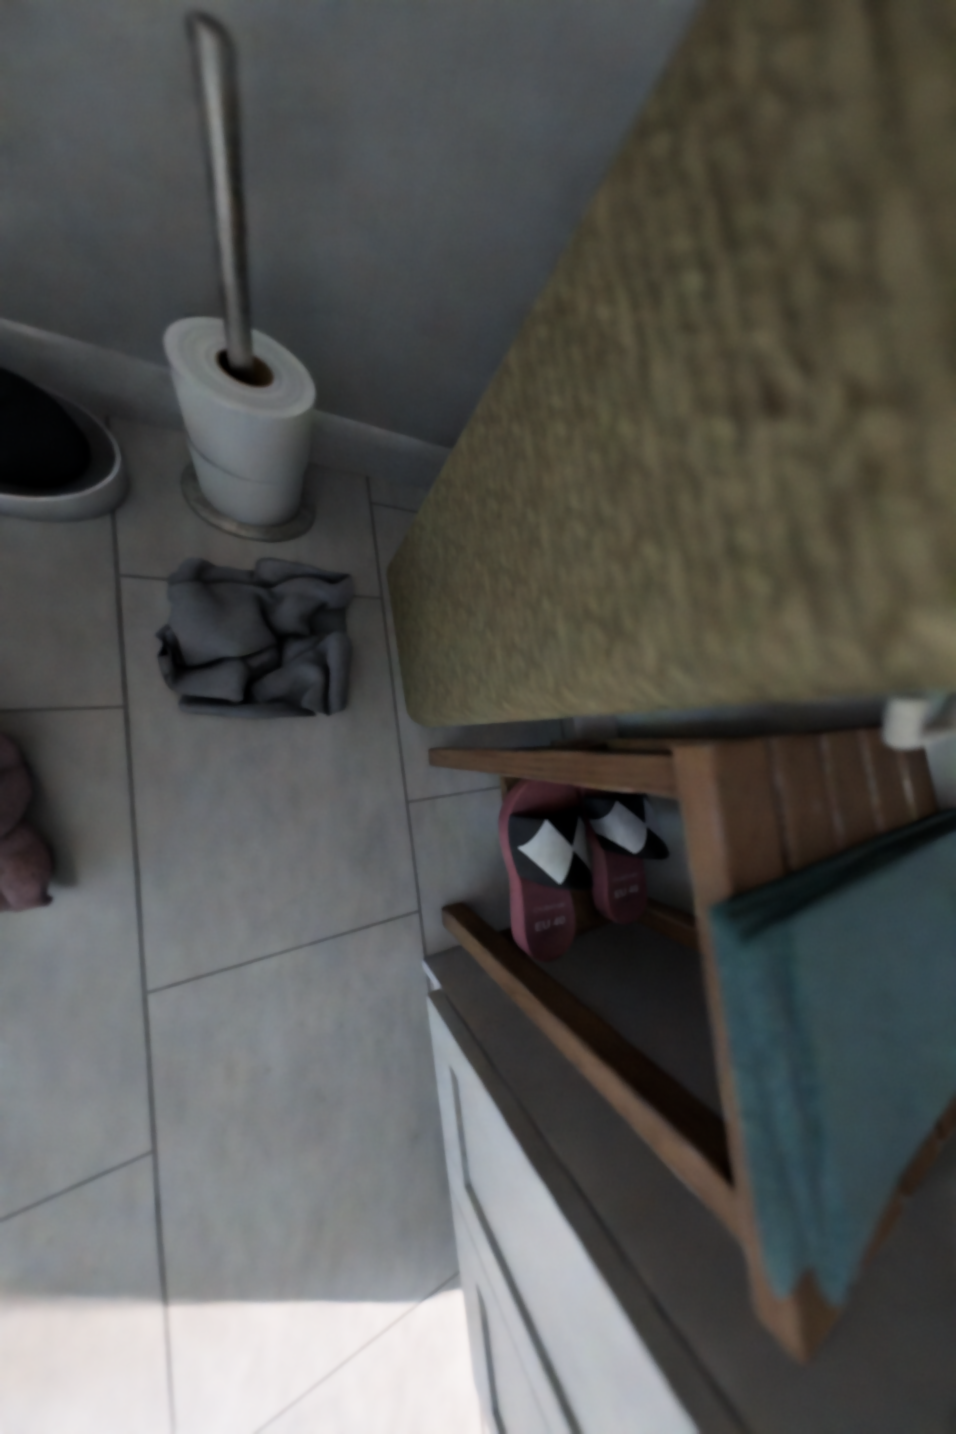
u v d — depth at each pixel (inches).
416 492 25.57
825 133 4.71
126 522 18.26
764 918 7.08
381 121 10.56
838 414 4.88
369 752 21.93
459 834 23.73
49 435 14.44
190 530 19.40
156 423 19.13
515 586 11.59
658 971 19.02
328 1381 17.40
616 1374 9.01
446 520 15.30
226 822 18.46
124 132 10.40
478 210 12.53
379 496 24.33
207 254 13.10
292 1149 17.93
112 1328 14.71
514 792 18.13
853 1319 7.86
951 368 4.07
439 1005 17.91
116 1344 14.70
